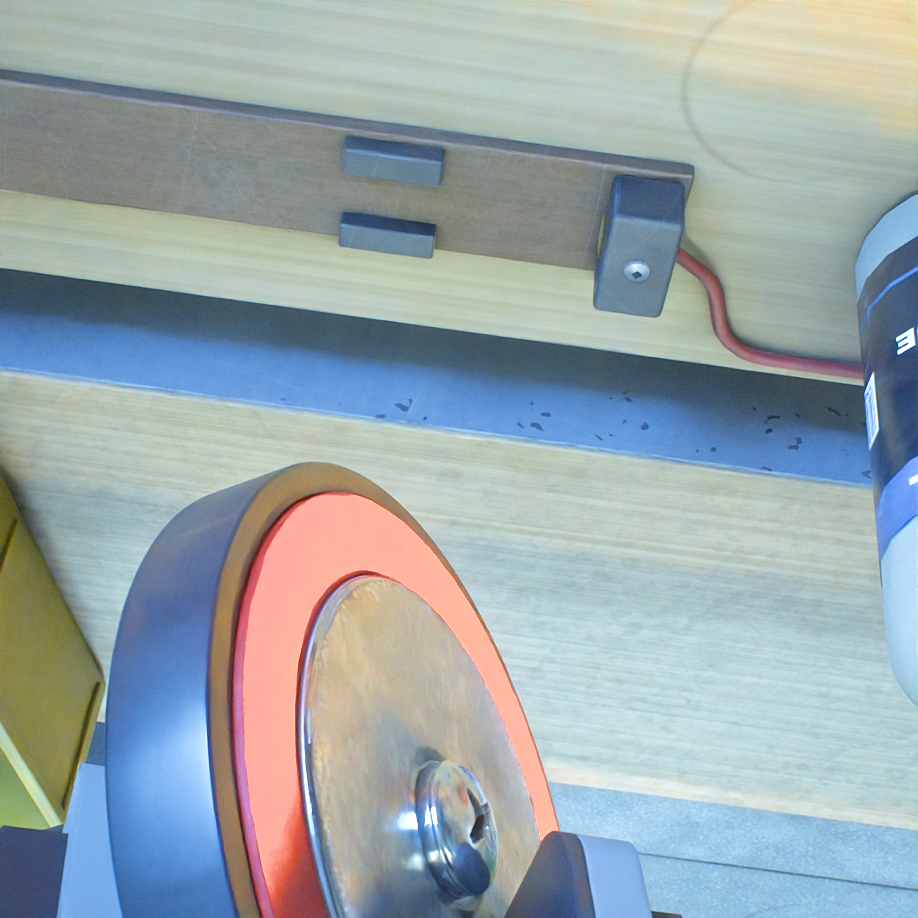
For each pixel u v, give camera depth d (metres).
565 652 0.665
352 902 0.124
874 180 0.492
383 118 0.491
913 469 0.431
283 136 0.492
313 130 0.489
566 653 0.666
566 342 0.557
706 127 0.482
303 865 0.121
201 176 0.507
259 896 0.115
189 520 0.136
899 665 0.418
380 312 0.554
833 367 0.547
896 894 2.743
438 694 0.152
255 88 0.487
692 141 0.487
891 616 0.422
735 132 0.483
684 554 0.608
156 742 0.118
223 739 0.118
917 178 0.489
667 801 2.575
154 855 0.115
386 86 0.482
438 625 0.157
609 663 0.669
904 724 0.683
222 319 0.591
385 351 0.589
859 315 0.497
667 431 0.578
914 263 0.474
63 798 0.669
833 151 0.485
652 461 0.570
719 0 0.449
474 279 0.538
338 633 0.136
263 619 0.127
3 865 0.123
